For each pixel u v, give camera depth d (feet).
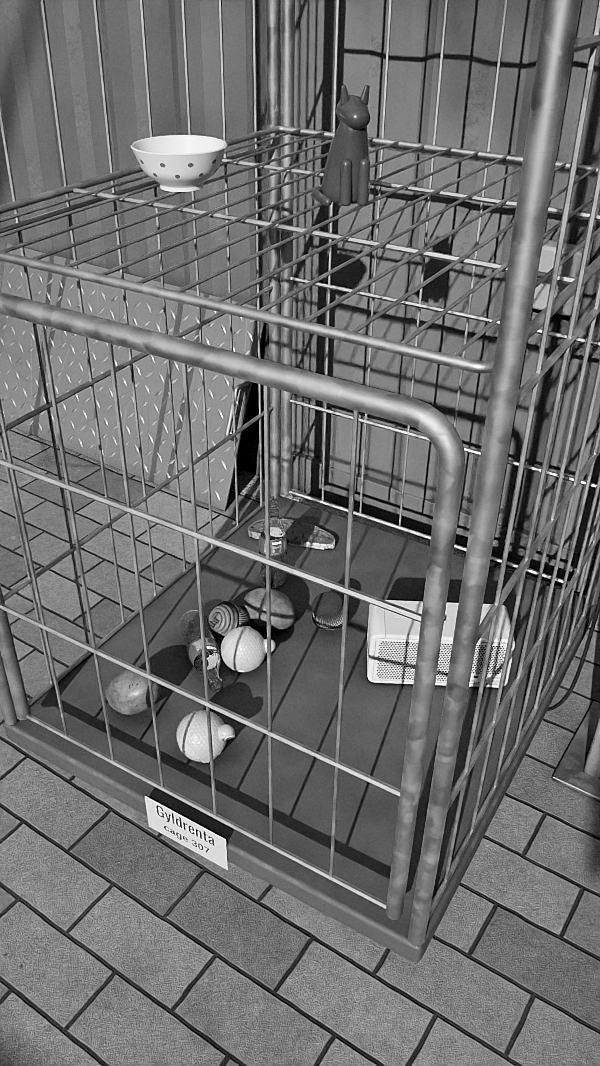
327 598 5.008
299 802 4.094
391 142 4.530
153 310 7.266
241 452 7.614
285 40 4.574
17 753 5.044
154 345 2.638
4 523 6.980
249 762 4.287
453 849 3.891
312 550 5.752
